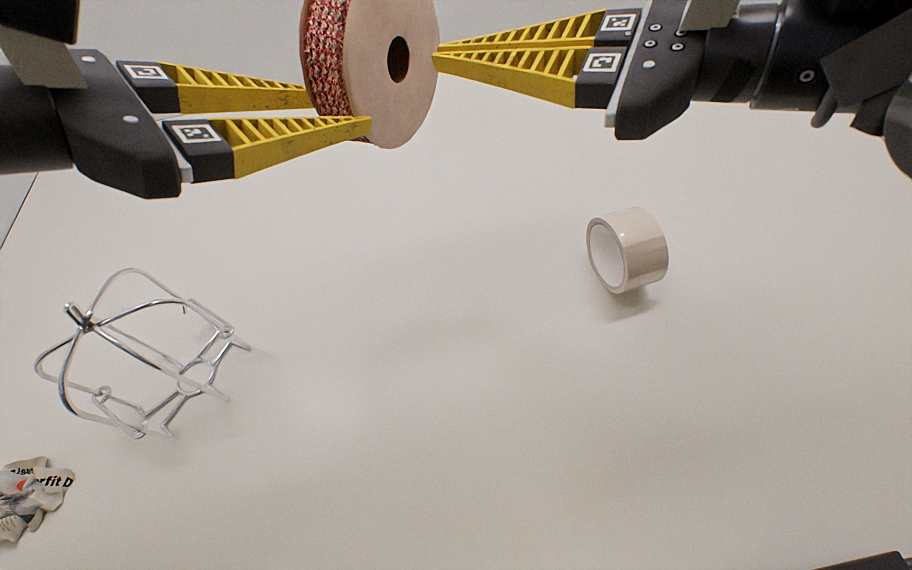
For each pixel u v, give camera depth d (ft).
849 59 0.622
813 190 1.838
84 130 0.617
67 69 0.632
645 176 1.976
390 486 1.379
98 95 0.685
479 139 2.226
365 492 1.377
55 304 1.921
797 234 1.729
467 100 2.411
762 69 0.704
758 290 1.616
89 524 1.409
